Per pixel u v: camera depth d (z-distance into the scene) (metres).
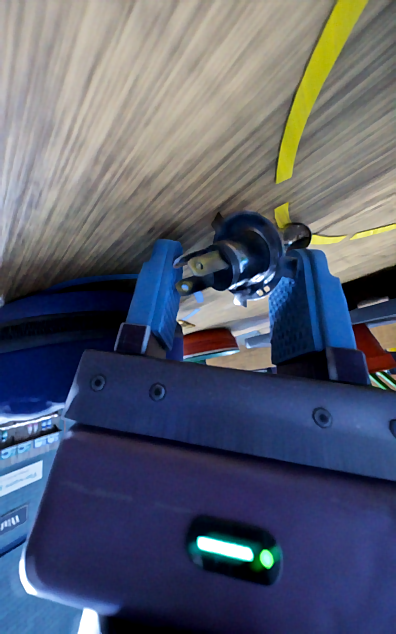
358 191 0.098
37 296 0.119
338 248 0.153
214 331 0.380
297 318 0.073
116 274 0.130
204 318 0.289
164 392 0.051
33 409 0.095
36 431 3.981
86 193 0.073
